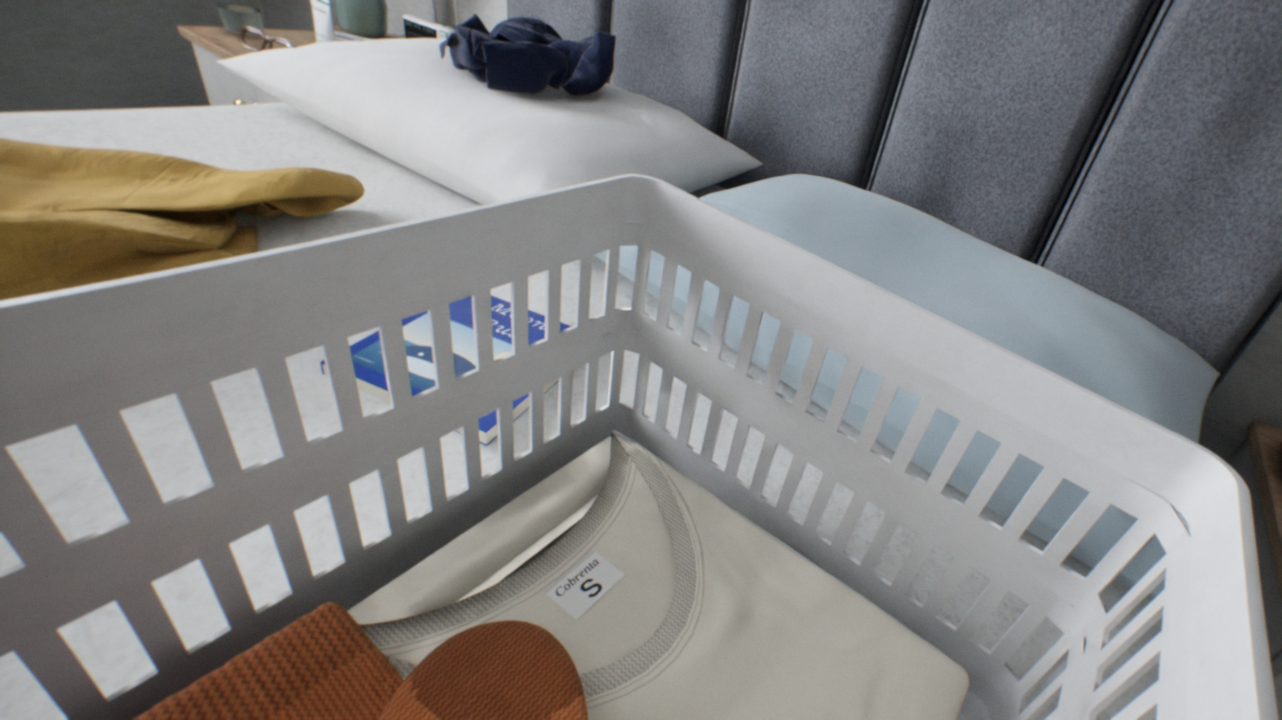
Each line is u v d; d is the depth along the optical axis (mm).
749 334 385
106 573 235
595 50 853
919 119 862
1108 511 438
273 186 612
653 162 803
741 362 394
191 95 1775
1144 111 731
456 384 334
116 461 224
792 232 647
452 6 1409
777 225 655
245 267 233
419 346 511
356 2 1307
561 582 321
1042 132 794
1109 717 392
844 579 398
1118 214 783
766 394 390
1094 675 271
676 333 417
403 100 761
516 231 330
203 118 807
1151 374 570
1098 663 275
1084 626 307
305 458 279
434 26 1266
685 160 856
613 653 298
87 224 467
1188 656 212
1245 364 850
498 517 354
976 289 645
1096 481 297
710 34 993
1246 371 853
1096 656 281
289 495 280
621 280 699
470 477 368
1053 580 323
